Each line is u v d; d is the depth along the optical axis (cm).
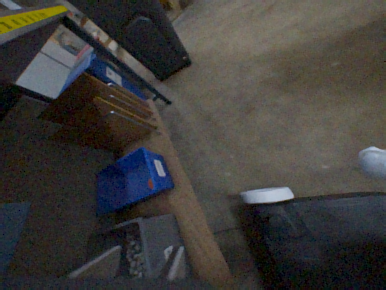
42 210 61.5
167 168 73.6
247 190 67.5
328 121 62.8
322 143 60.5
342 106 62.5
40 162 73.3
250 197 50.1
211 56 132.0
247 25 124.1
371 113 56.5
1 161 62.1
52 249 56.1
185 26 196.8
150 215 67.5
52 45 161.3
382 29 67.6
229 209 68.0
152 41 118.1
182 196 63.1
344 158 54.9
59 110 80.3
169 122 121.5
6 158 64.1
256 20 120.6
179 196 63.9
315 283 34.7
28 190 62.5
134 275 54.3
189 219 56.9
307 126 66.2
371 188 48.2
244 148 77.2
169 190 68.1
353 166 52.7
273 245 41.5
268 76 89.6
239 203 66.9
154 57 131.5
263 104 82.9
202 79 123.8
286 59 88.2
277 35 100.8
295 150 64.5
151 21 105.4
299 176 59.6
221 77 112.1
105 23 102.5
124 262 54.9
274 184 63.0
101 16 98.4
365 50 67.5
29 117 84.9
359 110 58.9
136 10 97.8
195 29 175.7
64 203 69.3
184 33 188.0
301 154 62.6
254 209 46.9
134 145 100.4
